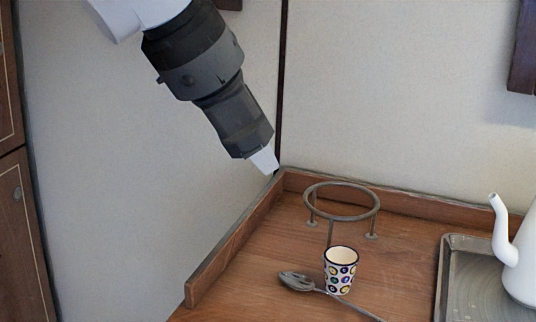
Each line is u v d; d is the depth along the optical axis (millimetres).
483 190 980
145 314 1413
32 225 1389
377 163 1033
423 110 965
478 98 922
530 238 753
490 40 879
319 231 971
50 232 1424
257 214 963
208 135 1137
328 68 996
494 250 776
